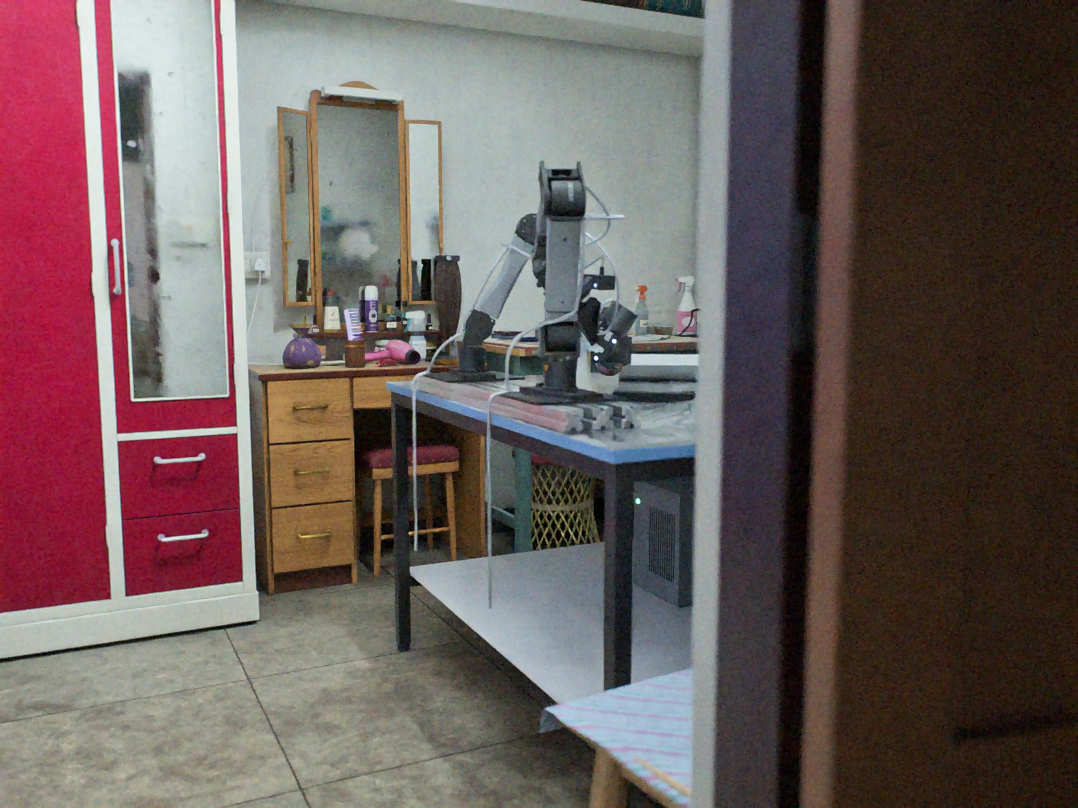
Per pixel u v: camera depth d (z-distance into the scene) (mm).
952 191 539
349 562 3227
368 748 2095
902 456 551
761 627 631
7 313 2500
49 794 1906
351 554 3227
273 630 2820
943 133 533
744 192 623
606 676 1564
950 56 529
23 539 2573
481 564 2695
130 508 2684
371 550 3682
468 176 3730
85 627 2655
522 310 3894
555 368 1811
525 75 3791
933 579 565
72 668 2540
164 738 2143
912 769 577
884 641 562
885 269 534
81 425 2606
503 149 3783
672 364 2542
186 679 2467
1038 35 551
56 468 2590
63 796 1898
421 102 3615
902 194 531
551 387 1818
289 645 2701
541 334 1821
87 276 2574
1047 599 599
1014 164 557
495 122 3756
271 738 2142
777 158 592
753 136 612
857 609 555
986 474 577
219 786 1936
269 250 3425
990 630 591
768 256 605
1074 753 608
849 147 524
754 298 619
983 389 570
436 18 3528
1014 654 598
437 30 3613
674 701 1260
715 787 687
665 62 4069
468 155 3721
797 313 573
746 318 628
